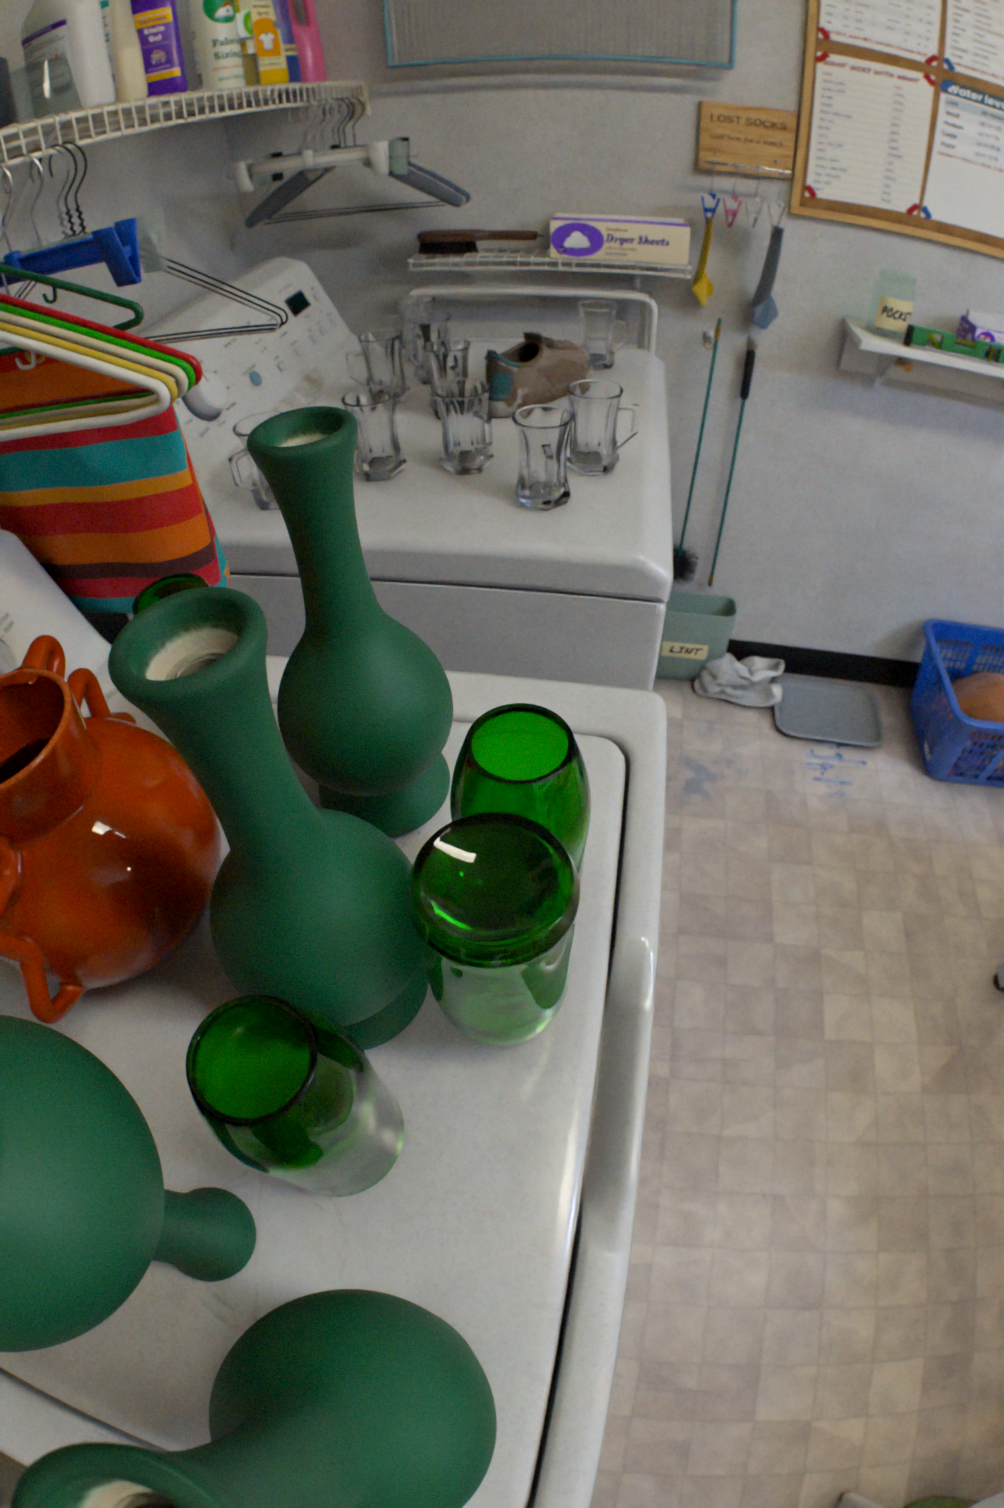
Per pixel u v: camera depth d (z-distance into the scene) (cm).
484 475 84.1
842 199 100.0
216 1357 29.7
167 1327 30.7
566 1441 26.9
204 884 42.3
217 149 106.0
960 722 142.6
